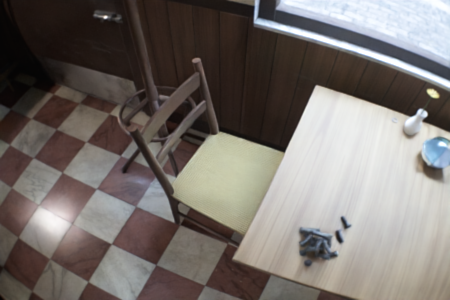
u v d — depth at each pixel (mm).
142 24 1390
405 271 838
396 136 1104
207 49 1381
